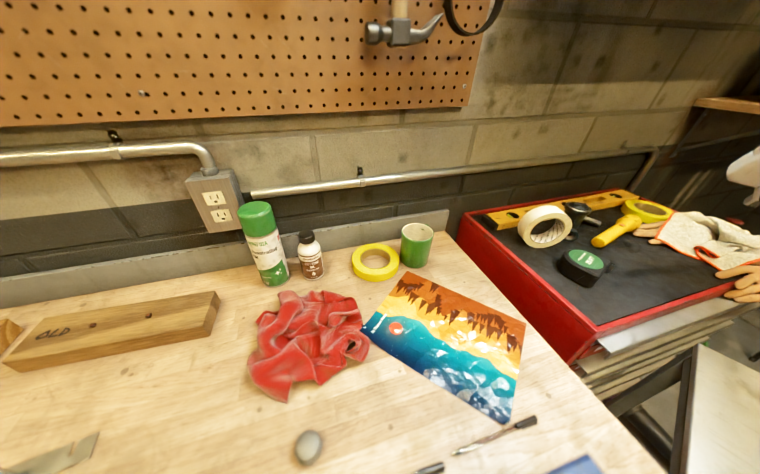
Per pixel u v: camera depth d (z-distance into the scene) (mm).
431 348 464
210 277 607
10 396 394
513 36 517
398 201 681
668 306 493
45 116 373
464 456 341
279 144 509
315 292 543
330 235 660
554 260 607
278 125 488
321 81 448
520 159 718
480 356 453
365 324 501
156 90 391
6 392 399
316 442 335
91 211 483
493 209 790
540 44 542
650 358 628
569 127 701
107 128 418
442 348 465
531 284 564
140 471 325
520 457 340
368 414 379
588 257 552
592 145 769
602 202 802
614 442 354
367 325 499
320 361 435
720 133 924
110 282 560
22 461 332
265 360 406
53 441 349
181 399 393
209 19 363
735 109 714
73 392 400
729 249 602
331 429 364
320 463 333
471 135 626
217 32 373
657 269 585
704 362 504
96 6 327
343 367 420
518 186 781
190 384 411
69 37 335
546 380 421
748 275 546
